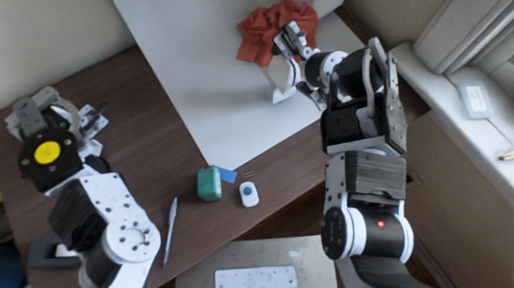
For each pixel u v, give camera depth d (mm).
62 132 347
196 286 820
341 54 446
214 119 703
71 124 370
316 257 849
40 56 668
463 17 570
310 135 692
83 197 314
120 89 731
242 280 817
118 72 748
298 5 829
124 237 304
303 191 646
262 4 817
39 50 655
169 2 716
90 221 318
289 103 720
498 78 684
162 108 714
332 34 794
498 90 686
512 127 653
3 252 822
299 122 702
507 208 742
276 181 653
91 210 309
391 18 756
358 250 304
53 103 383
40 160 331
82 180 325
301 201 1377
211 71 750
